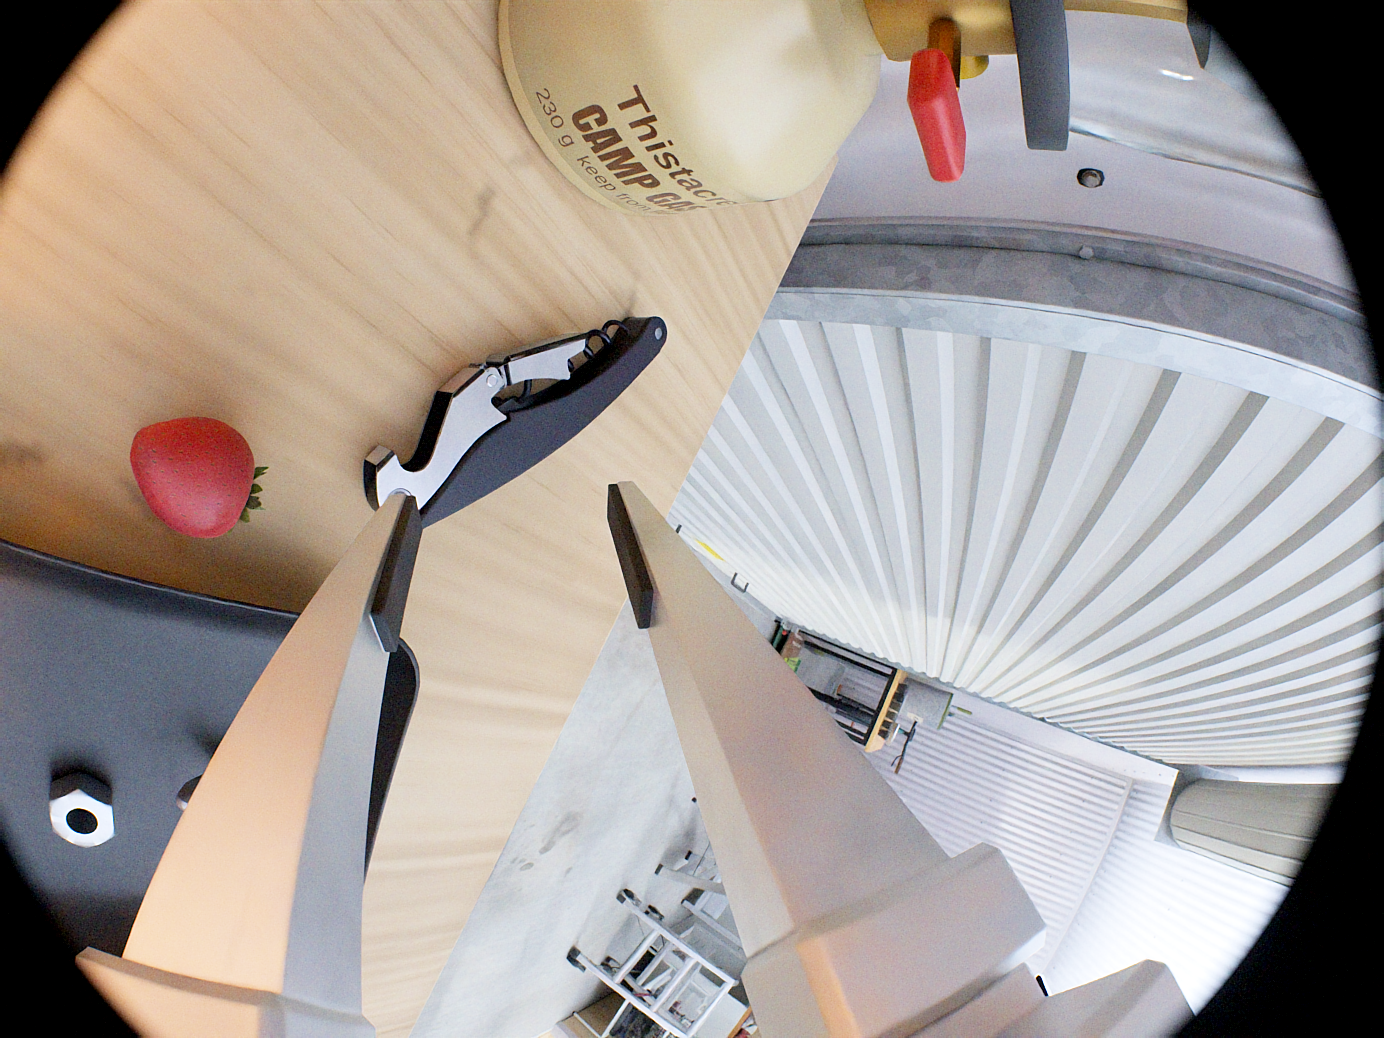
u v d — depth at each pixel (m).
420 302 0.116
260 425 0.094
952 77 0.067
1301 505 0.210
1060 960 2.563
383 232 0.103
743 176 0.114
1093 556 0.482
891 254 0.308
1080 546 0.481
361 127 0.089
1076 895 2.864
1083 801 3.217
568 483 0.173
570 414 0.147
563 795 1.695
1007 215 0.254
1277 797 0.706
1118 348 0.226
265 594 0.102
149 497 0.064
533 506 0.163
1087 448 0.343
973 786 3.822
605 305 0.164
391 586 0.069
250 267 0.082
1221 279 0.172
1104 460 0.355
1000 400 0.359
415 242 0.110
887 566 0.965
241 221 0.077
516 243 0.132
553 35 0.091
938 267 0.283
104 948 0.053
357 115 0.087
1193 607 0.445
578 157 0.121
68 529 0.063
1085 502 0.423
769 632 2.845
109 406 0.066
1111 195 0.202
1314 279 0.123
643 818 2.253
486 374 0.123
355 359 0.107
